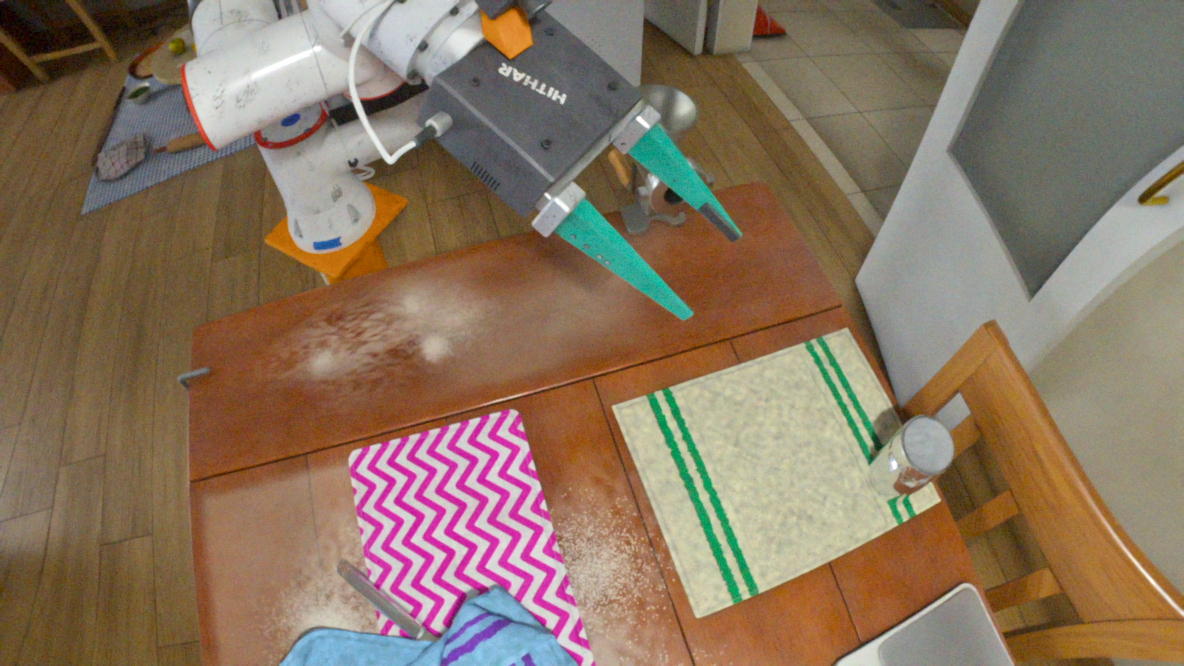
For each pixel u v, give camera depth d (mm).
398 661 568
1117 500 993
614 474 688
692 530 647
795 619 593
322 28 369
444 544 643
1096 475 1034
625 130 387
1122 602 469
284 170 788
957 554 614
